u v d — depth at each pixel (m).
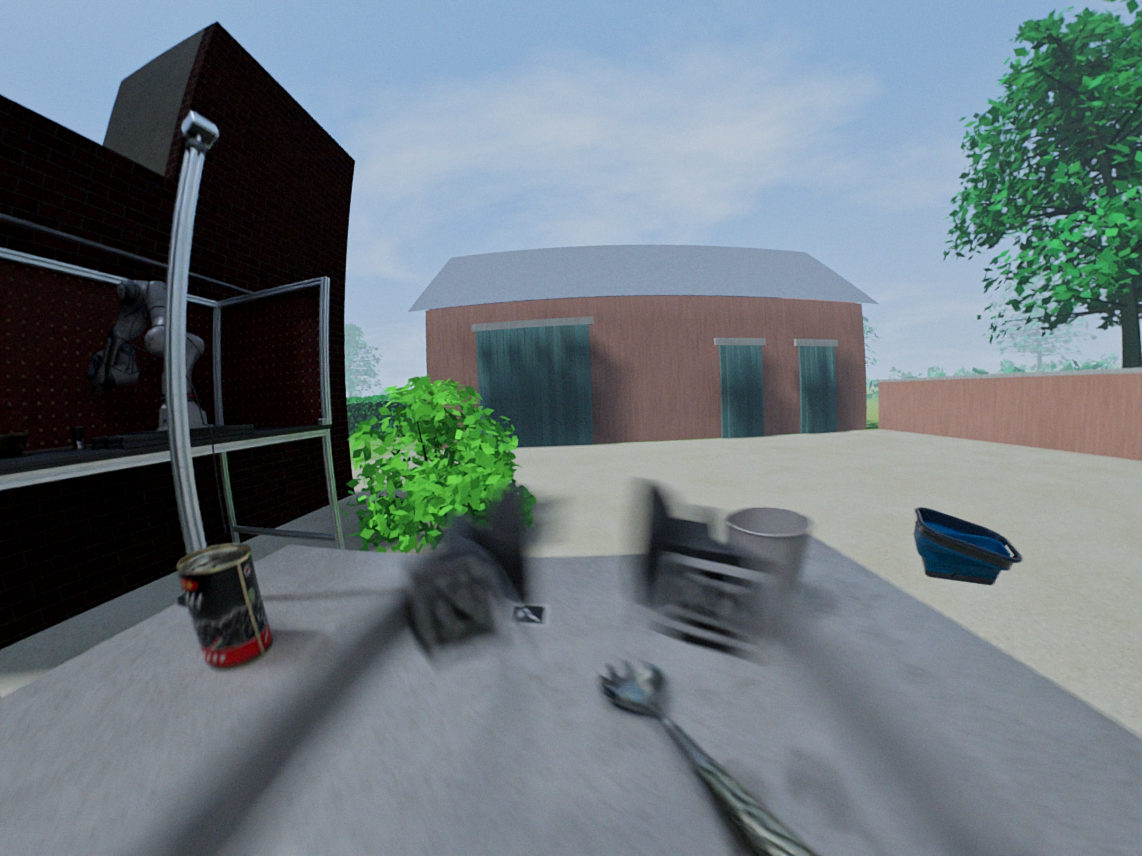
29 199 0.723
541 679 0.279
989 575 1.087
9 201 0.641
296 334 1.840
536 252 9.483
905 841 0.096
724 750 0.188
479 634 0.075
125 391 1.241
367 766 0.177
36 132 0.662
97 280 1.039
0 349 0.653
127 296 0.877
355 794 0.154
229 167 1.874
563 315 7.396
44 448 0.837
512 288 7.623
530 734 0.218
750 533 0.302
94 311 1.050
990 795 0.097
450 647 0.071
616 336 7.382
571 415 7.463
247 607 0.264
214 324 1.810
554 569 0.504
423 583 0.071
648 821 0.146
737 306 7.229
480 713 0.237
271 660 0.266
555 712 0.240
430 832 0.138
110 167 1.068
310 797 0.145
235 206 2.004
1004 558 0.998
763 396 7.331
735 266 8.249
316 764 0.170
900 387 6.469
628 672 0.273
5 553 0.689
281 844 0.112
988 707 0.150
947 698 0.173
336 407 3.480
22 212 0.708
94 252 1.091
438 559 0.074
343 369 3.611
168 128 1.446
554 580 0.470
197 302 1.646
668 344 7.348
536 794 0.168
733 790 0.140
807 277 7.809
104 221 1.111
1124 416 2.187
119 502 1.276
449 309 7.479
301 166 2.637
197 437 1.009
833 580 0.383
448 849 0.129
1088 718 0.101
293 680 0.246
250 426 1.278
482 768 0.186
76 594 0.967
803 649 0.050
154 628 0.267
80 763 0.104
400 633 0.066
